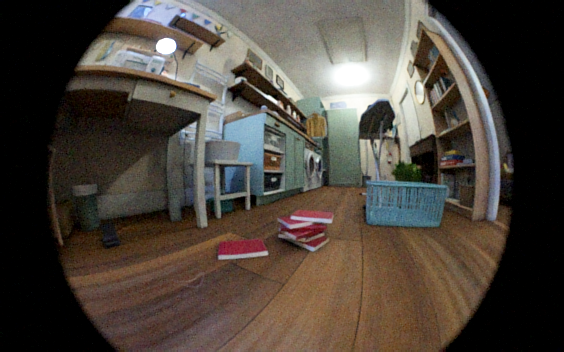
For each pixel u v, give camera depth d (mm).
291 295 285
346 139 3174
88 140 312
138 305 129
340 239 594
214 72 1285
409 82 1479
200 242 539
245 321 197
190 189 1223
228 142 974
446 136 751
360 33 1170
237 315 211
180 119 702
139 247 368
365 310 196
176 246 464
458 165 553
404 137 2428
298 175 1986
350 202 1431
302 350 128
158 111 527
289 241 604
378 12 581
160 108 504
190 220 807
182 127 815
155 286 220
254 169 1315
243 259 449
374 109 975
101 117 363
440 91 579
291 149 1761
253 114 1294
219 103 1447
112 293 100
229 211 1094
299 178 2023
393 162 2990
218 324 176
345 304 231
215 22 994
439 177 912
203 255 441
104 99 253
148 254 349
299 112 3012
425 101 1172
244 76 1653
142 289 185
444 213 644
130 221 588
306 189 2375
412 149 1603
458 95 369
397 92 2249
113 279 145
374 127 1411
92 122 296
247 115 1331
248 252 473
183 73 956
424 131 1452
